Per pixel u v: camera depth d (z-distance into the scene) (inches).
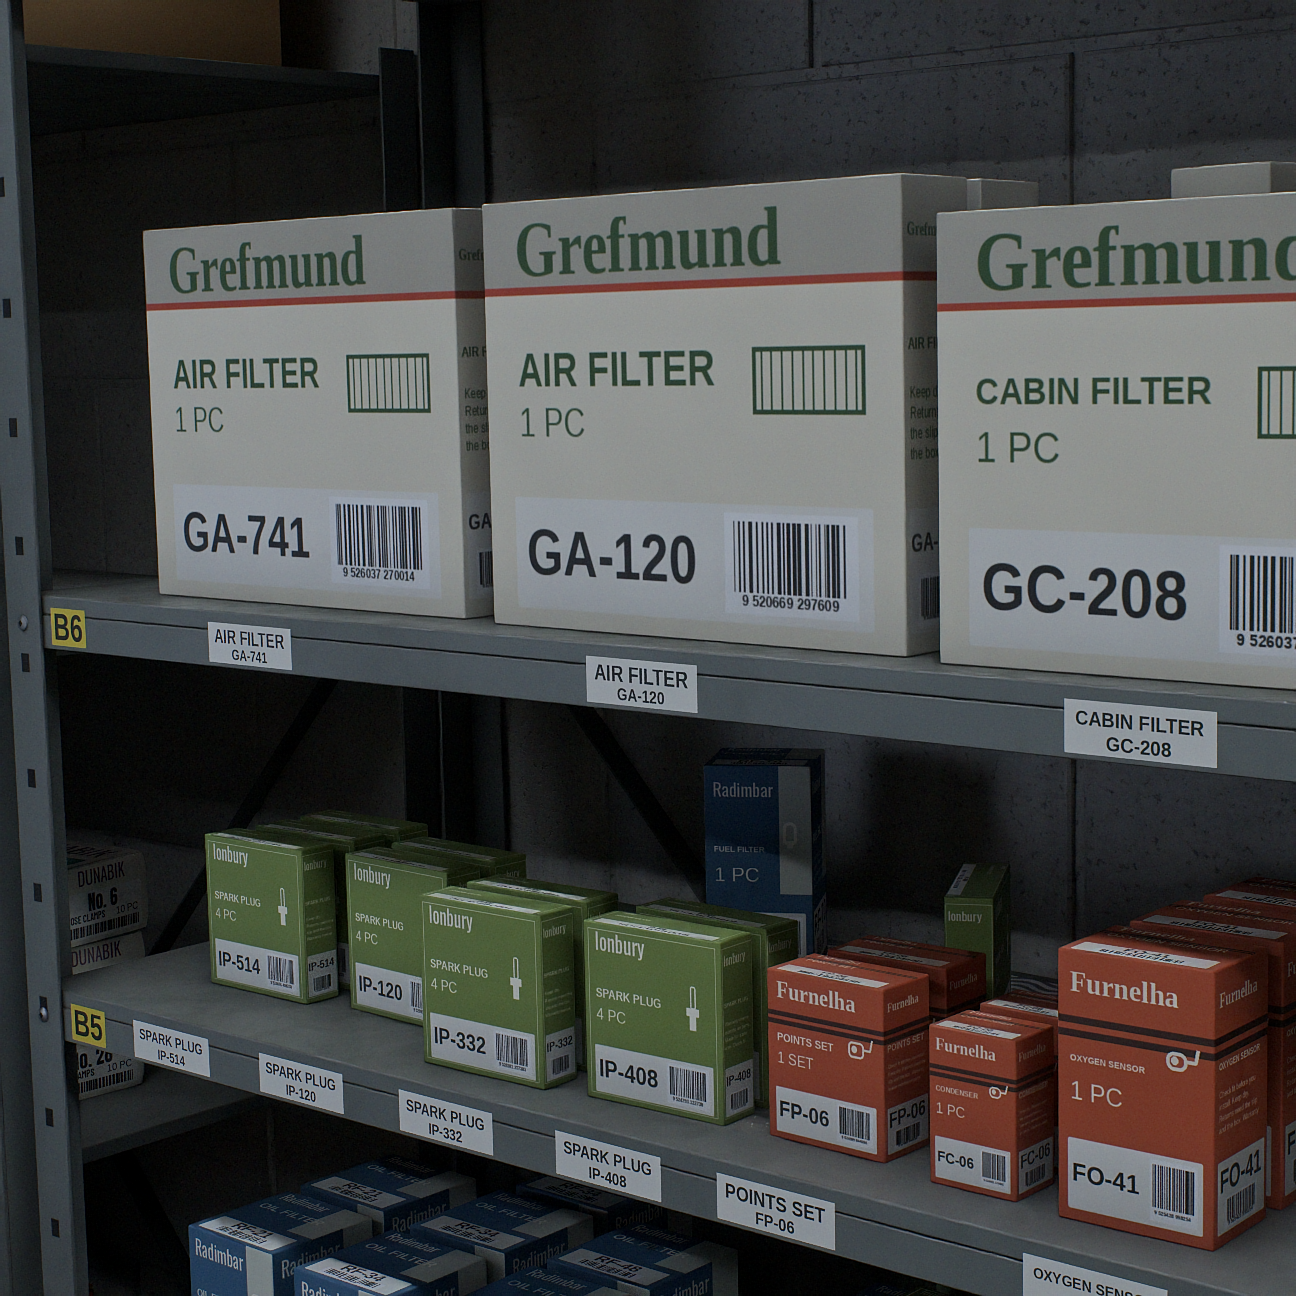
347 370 57.24
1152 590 43.34
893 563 47.23
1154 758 42.43
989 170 62.79
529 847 76.11
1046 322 44.10
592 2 70.88
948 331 45.40
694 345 49.91
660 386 50.62
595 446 51.97
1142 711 42.49
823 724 47.08
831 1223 48.20
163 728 87.49
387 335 56.23
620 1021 53.50
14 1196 67.19
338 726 81.34
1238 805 60.05
